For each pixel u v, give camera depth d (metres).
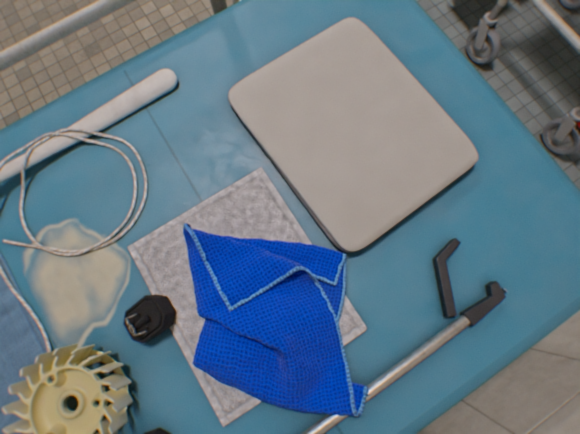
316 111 0.447
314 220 0.437
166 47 0.498
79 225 0.439
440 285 0.406
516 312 0.409
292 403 0.370
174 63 0.491
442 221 0.435
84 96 0.481
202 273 0.398
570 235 0.429
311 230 0.434
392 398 0.389
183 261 0.423
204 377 0.393
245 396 0.388
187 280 0.418
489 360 0.397
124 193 0.448
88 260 0.429
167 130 0.468
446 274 0.407
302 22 0.505
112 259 0.428
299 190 0.424
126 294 0.419
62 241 0.435
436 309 0.411
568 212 0.436
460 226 0.433
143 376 0.397
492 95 0.475
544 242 0.427
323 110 0.447
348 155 0.431
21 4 1.189
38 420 0.357
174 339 0.406
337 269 0.413
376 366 0.397
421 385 0.392
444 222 0.435
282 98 0.452
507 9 1.157
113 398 0.357
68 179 0.453
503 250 0.426
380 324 0.408
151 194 0.447
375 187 0.422
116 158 0.459
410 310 0.411
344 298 0.411
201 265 0.401
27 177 0.455
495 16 0.960
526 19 1.147
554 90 1.085
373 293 0.416
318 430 0.368
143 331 0.382
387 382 0.379
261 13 0.509
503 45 1.124
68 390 0.365
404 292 0.416
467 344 0.401
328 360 0.389
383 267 0.423
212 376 0.372
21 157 0.437
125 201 0.446
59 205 0.445
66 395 0.362
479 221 0.434
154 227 0.437
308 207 0.428
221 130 0.467
